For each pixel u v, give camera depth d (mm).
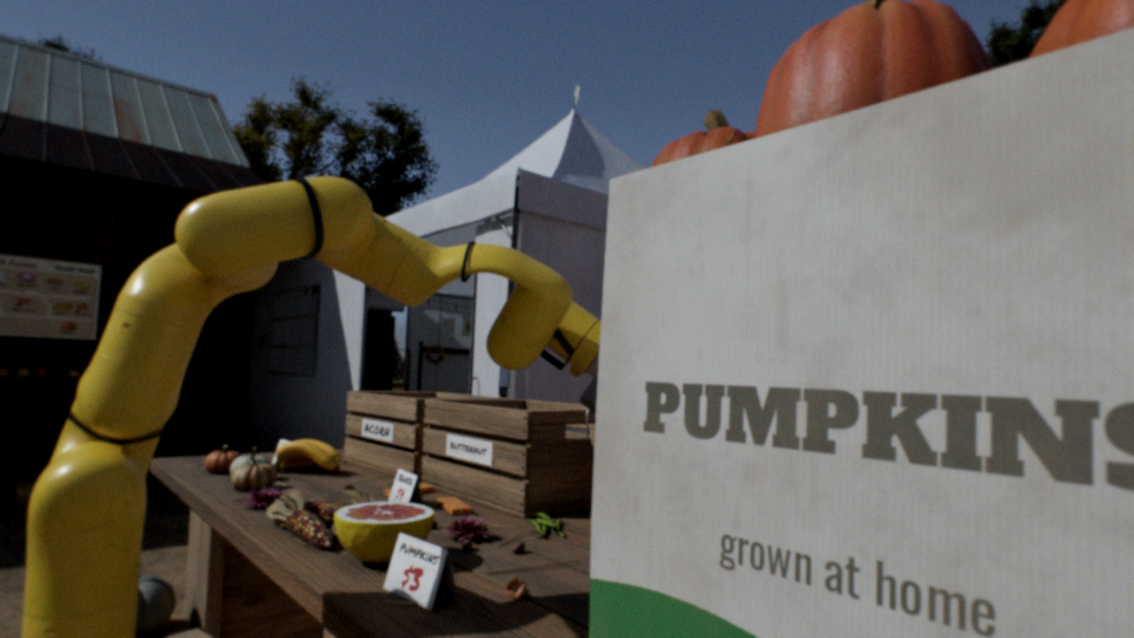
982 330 302
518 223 3677
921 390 321
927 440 317
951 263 315
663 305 455
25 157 4759
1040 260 287
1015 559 286
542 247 3859
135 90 8375
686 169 451
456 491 1495
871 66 397
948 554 306
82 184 5177
